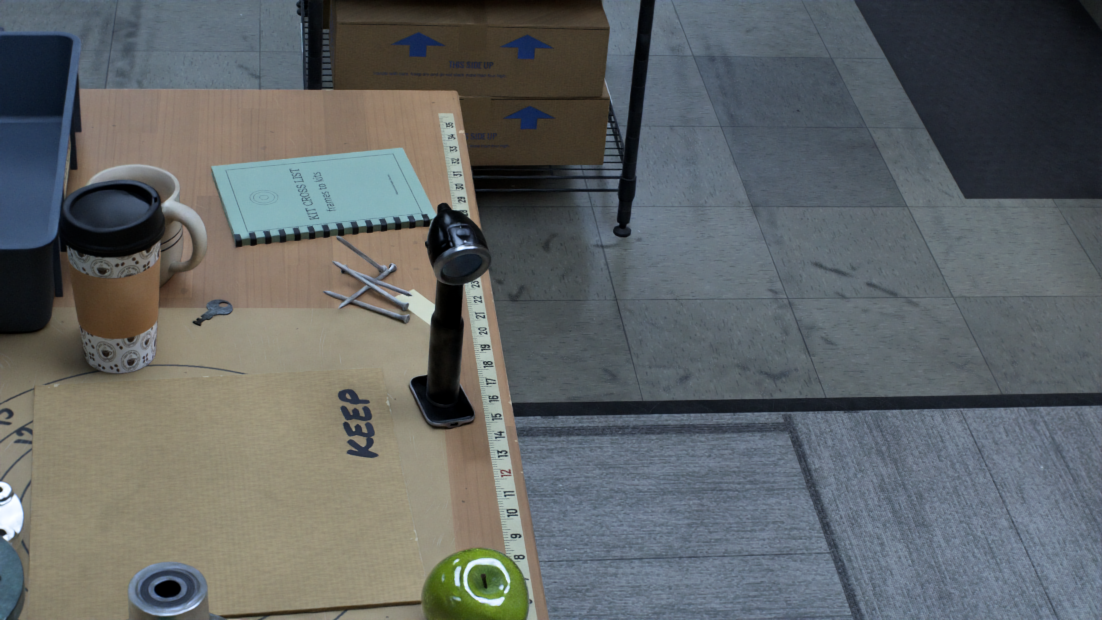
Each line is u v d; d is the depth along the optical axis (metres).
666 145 3.849
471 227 1.584
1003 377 3.290
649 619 2.738
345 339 1.763
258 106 2.101
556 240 3.531
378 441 1.640
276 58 4.020
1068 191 3.826
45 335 1.731
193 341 1.742
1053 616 2.806
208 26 4.115
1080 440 3.161
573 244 3.525
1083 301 3.505
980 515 2.983
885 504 2.988
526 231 3.548
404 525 1.555
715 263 3.511
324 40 4.103
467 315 1.810
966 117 4.045
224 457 1.606
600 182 3.712
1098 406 3.242
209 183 1.964
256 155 2.017
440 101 2.142
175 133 2.041
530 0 3.426
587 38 3.368
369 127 2.083
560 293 3.392
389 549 1.530
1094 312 3.478
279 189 1.950
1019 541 2.939
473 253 1.571
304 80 3.704
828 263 3.541
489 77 3.392
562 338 3.282
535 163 3.504
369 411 1.672
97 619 1.439
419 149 2.053
